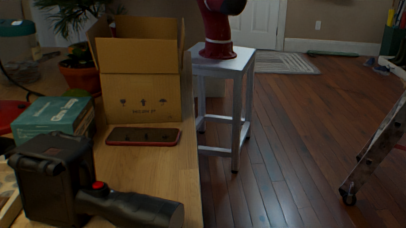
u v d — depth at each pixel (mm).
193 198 602
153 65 759
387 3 4800
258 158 2146
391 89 3757
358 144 2495
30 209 484
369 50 5023
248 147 2249
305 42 4639
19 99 839
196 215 566
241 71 1703
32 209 483
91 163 500
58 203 475
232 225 1596
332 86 3579
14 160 428
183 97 986
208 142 2237
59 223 492
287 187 1918
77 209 481
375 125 2837
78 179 475
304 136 2494
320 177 2051
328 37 4735
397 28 4662
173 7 2517
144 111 805
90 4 1003
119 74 749
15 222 494
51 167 432
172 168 673
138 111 800
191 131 815
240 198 1778
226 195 1784
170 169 669
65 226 494
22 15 1153
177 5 2520
